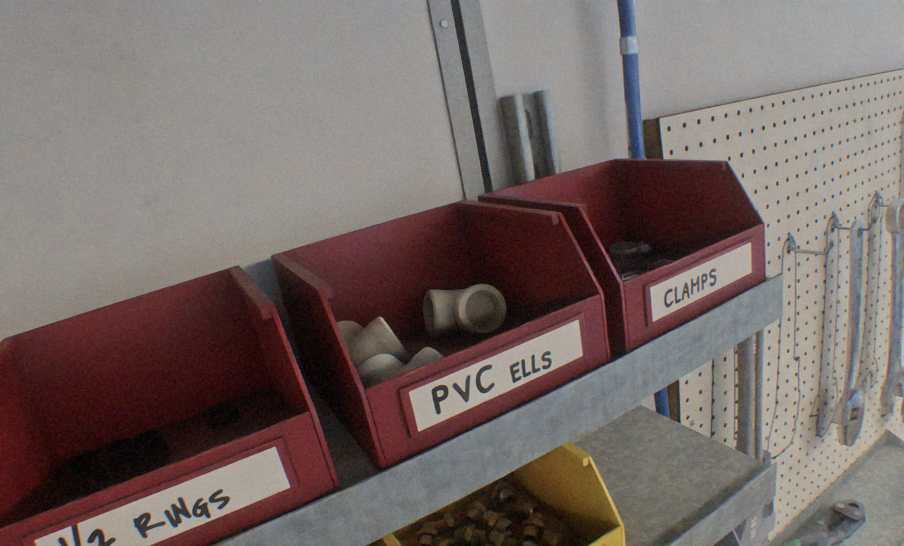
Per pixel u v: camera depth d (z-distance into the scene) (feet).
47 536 0.708
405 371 1.057
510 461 1.062
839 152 2.510
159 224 1.286
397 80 1.503
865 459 3.358
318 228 1.476
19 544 0.698
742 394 2.196
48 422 1.124
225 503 0.829
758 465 1.631
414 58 1.514
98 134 1.185
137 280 1.283
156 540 0.786
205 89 1.279
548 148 1.703
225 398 1.309
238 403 1.312
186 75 1.252
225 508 0.830
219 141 1.317
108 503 0.749
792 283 2.476
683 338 1.244
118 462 1.114
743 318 1.349
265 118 1.359
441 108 1.580
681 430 1.888
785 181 2.311
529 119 1.717
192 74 1.258
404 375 0.949
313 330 1.108
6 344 1.011
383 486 0.937
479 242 1.502
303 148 1.419
